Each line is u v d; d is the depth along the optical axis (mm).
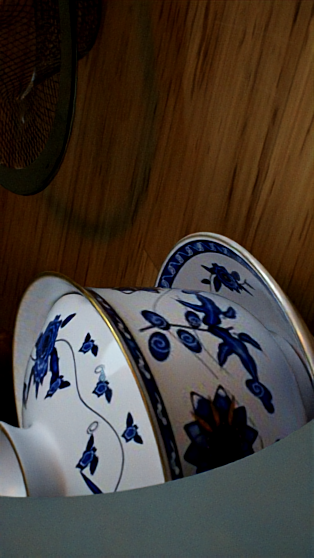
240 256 343
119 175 439
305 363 353
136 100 419
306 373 353
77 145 461
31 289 357
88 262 472
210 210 394
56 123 401
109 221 452
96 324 332
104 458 324
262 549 141
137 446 319
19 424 383
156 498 148
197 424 320
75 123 459
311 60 337
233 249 345
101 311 322
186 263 372
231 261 353
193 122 392
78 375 330
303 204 352
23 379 379
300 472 154
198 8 377
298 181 352
